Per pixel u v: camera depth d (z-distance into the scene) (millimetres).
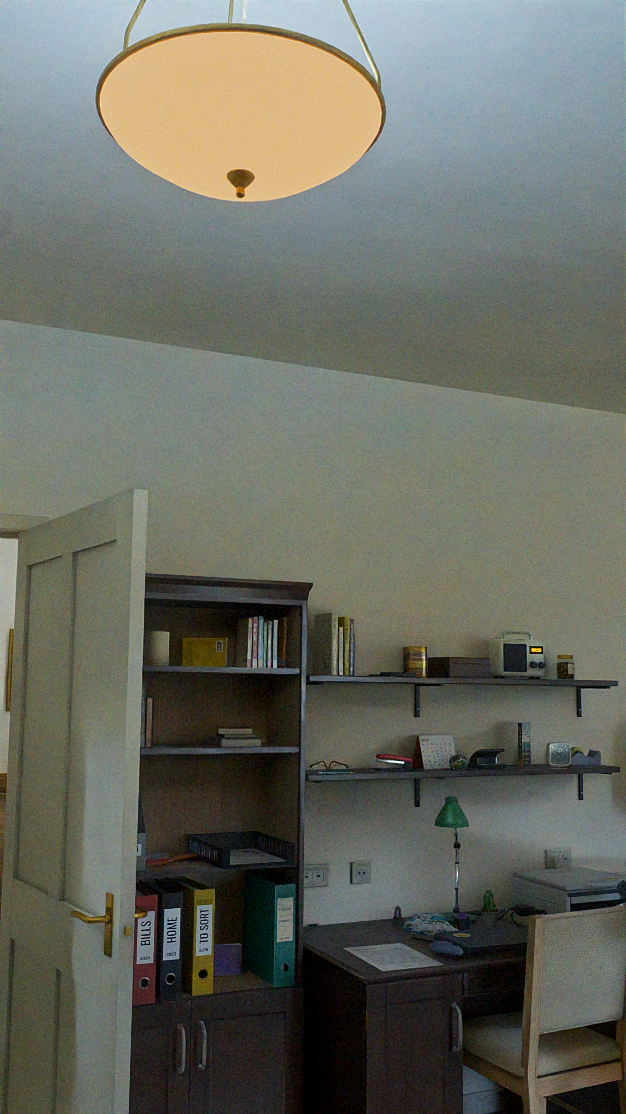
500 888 4142
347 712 3944
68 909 2853
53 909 2949
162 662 3404
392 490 4130
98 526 2882
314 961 3474
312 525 3966
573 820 4324
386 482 4122
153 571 3686
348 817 3899
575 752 4243
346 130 1377
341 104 1332
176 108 1310
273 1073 3330
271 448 3929
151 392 3754
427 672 4108
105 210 2736
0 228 2850
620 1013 3319
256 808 3722
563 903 3752
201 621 3711
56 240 2923
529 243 2909
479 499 4299
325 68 1285
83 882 2813
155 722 3602
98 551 2905
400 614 4085
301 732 3510
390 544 4100
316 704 3894
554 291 3254
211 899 3334
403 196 2641
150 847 3549
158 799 3578
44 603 3257
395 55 2056
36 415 3571
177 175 1441
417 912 3977
